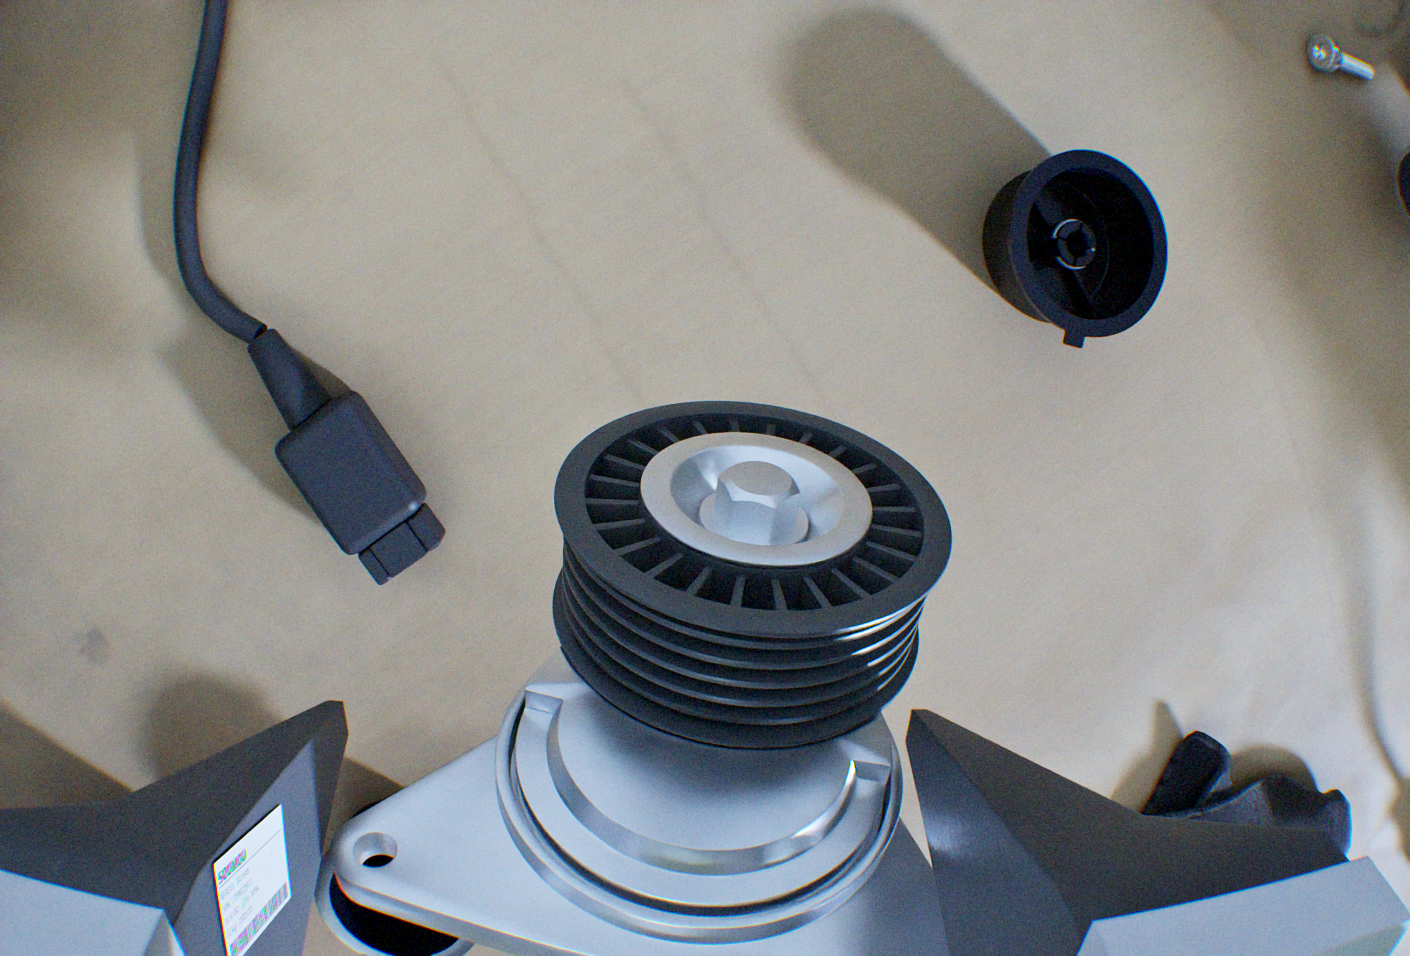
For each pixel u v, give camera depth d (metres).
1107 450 0.234
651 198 0.210
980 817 0.104
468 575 0.223
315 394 0.200
